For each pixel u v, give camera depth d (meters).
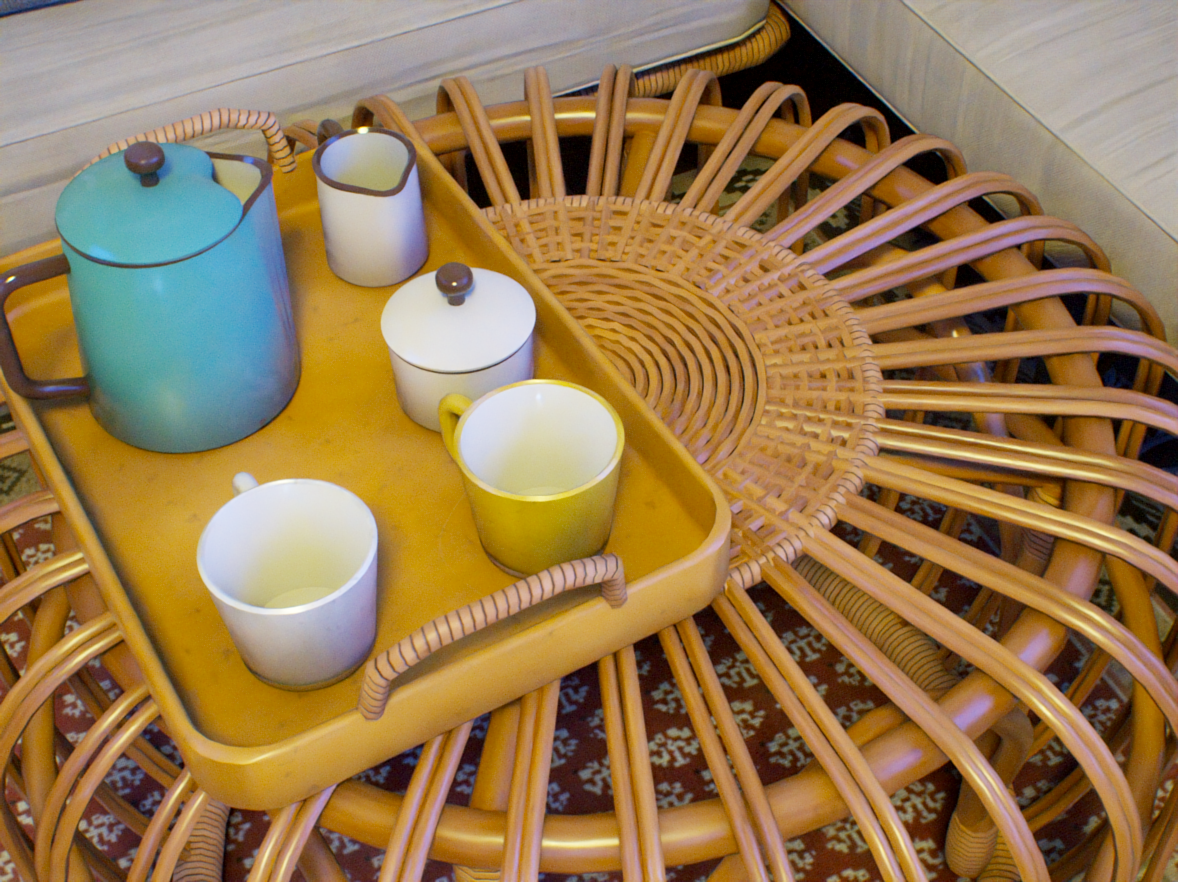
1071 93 1.122
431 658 0.812
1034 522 0.869
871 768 0.786
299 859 0.881
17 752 1.337
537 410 0.846
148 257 0.826
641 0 1.276
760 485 0.893
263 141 1.214
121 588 0.804
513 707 0.831
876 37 1.256
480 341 0.873
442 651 0.814
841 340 0.969
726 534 0.815
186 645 0.822
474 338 0.873
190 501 0.885
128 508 0.883
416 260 0.991
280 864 0.762
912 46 1.218
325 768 0.760
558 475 0.870
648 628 0.817
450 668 0.765
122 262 0.827
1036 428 1.179
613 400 0.897
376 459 0.901
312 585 0.835
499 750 0.814
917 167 1.808
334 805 0.784
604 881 1.244
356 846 1.271
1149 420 0.923
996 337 0.961
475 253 1.001
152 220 0.835
